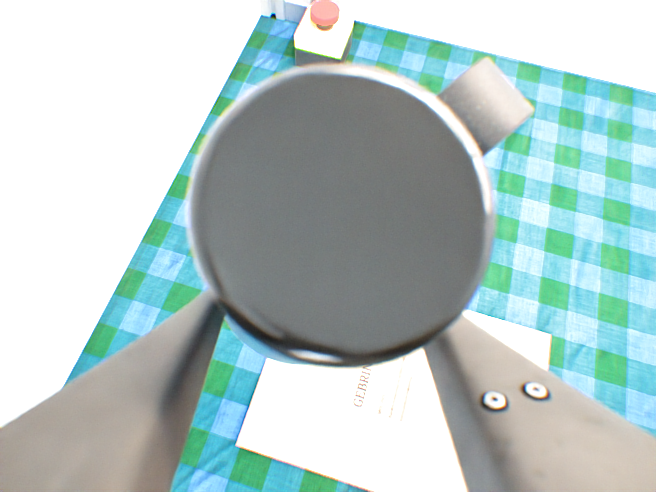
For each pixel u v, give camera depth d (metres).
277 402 0.462
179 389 0.074
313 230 0.060
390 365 0.481
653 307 0.523
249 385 0.472
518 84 0.658
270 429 0.451
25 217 0.351
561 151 0.611
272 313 0.058
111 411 0.066
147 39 0.438
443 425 0.458
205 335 0.091
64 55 0.343
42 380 0.429
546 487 0.055
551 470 0.057
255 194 0.060
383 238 0.061
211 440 0.449
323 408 0.461
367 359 0.059
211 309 0.097
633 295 0.528
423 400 0.468
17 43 0.302
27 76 0.317
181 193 0.564
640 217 0.572
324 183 0.061
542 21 0.616
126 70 0.420
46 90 0.336
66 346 0.451
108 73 0.397
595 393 0.480
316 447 0.446
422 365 0.482
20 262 0.360
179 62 0.507
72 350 0.463
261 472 0.439
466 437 0.070
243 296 0.058
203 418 0.457
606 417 0.066
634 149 0.617
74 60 0.355
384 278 0.060
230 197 0.059
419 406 0.465
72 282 0.431
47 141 0.351
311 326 0.058
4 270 0.346
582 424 0.064
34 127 0.335
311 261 0.059
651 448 0.060
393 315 0.060
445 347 0.084
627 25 0.588
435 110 0.064
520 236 0.555
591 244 0.554
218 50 0.592
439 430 0.456
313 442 0.448
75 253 0.423
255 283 0.058
